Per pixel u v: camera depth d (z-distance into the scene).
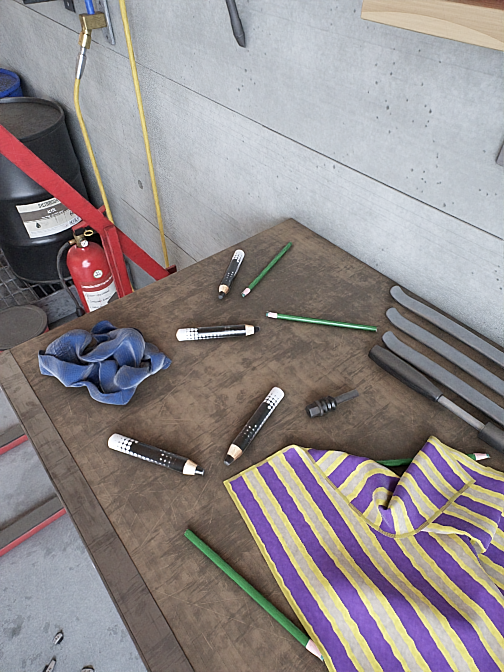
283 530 0.482
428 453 0.526
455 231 0.638
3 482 1.425
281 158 0.856
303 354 0.656
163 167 1.265
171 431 0.569
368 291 0.752
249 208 1.020
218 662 0.407
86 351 0.648
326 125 0.734
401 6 0.360
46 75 1.662
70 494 0.512
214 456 0.544
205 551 0.463
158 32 0.985
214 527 0.486
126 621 0.428
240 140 0.930
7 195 1.569
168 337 0.682
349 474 0.519
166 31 0.960
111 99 1.325
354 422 0.576
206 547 0.465
